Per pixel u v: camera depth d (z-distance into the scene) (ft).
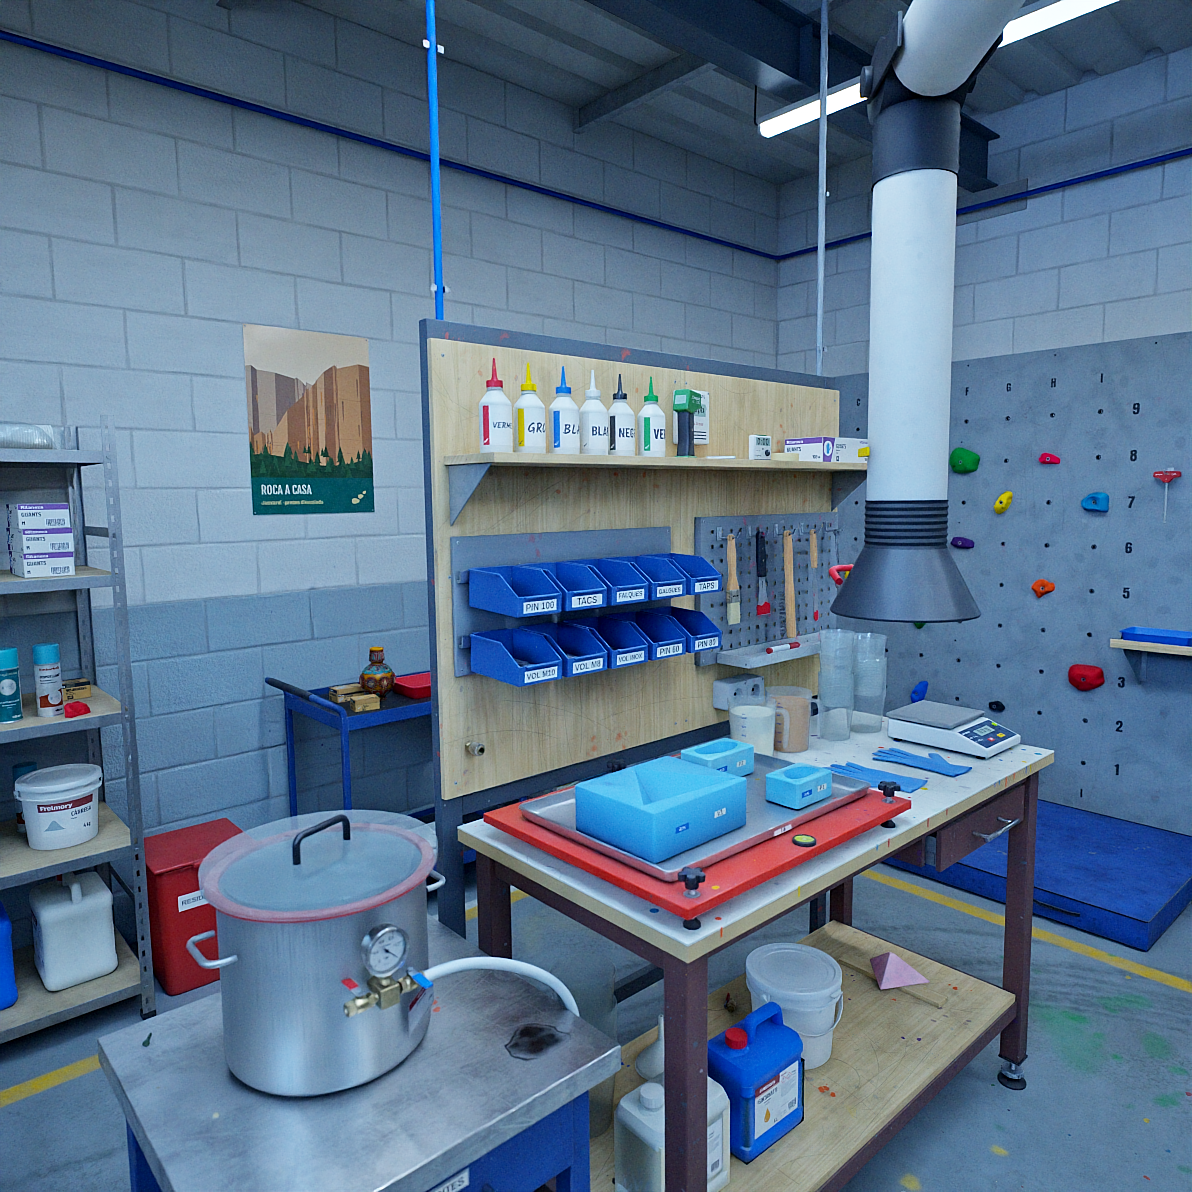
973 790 6.191
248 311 10.297
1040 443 13.074
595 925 4.821
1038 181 13.319
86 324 9.186
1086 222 12.867
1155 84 12.083
